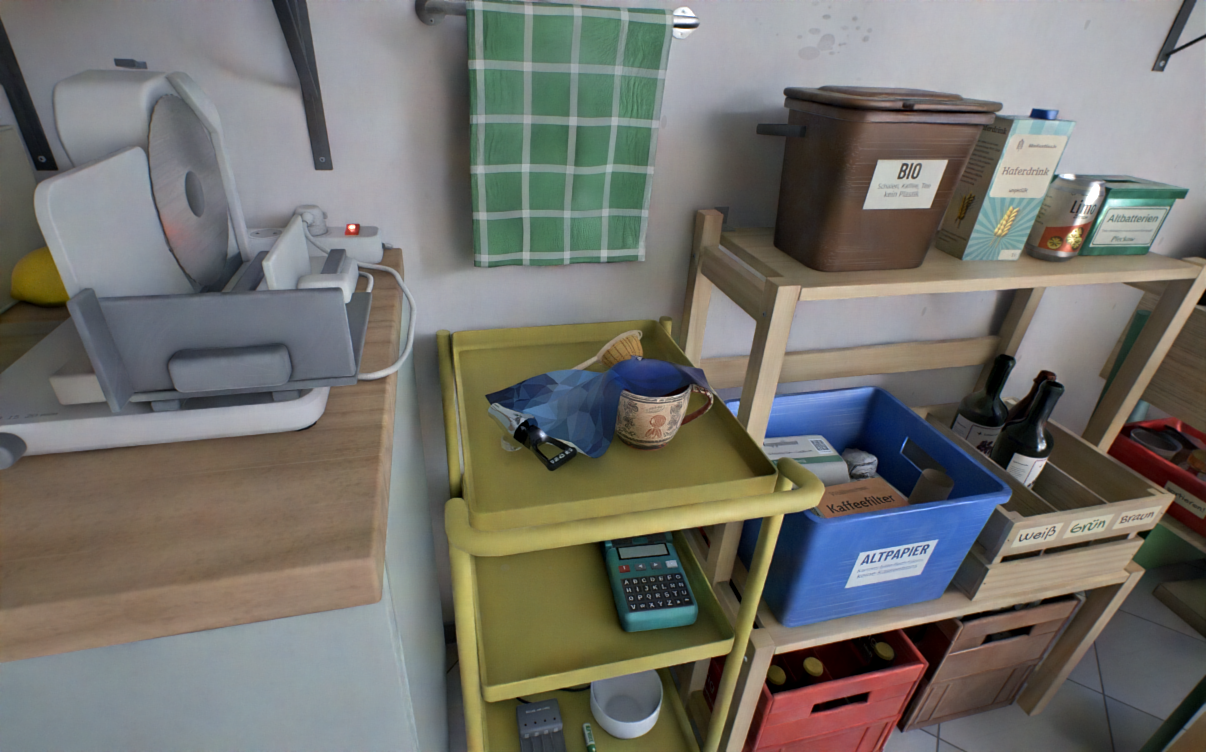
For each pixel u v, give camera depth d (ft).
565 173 2.572
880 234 2.493
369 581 1.174
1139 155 3.574
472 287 2.991
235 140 2.438
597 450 2.230
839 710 3.258
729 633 2.619
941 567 2.908
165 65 2.264
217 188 1.985
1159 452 3.668
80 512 1.225
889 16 2.816
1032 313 3.803
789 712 3.130
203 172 1.874
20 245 2.069
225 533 1.193
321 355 1.373
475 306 3.046
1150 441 3.849
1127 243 2.935
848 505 2.788
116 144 1.577
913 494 2.966
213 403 1.398
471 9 2.201
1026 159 2.574
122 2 2.146
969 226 2.732
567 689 3.425
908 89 2.507
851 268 2.555
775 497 1.855
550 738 3.160
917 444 3.205
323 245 2.490
